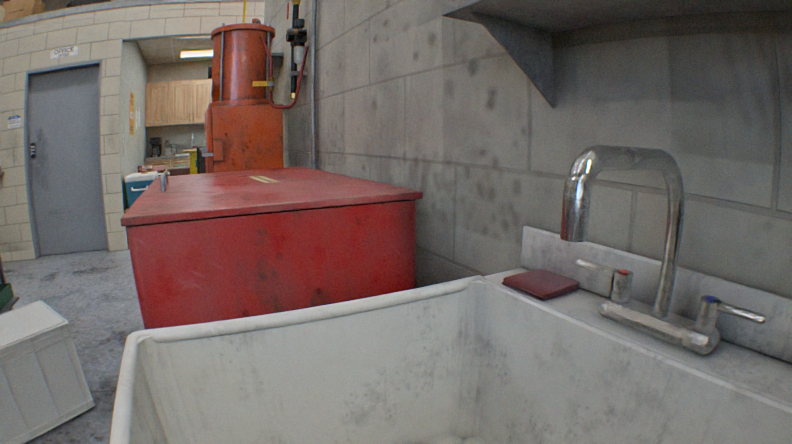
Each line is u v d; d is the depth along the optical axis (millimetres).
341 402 548
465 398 651
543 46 559
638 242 479
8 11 2746
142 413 329
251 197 749
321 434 542
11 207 3061
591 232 551
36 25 2836
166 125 6295
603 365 418
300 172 1276
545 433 502
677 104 403
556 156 597
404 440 617
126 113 4089
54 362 1159
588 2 399
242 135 1608
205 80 6414
